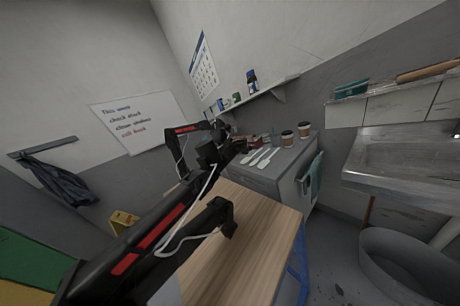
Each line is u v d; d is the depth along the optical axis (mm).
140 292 161
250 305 204
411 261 545
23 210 931
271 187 494
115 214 1325
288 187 538
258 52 711
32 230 909
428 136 386
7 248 822
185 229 247
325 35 470
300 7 482
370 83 442
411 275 558
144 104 1500
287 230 292
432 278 488
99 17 1176
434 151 365
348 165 401
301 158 586
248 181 667
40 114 1054
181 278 284
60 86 1097
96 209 1379
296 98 679
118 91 1342
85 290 123
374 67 420
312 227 901
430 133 393
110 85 1295
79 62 1143
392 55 381
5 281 837
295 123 765
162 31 1508
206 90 1434
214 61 1057
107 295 136
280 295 656
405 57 366
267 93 809
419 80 313
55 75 1071
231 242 318
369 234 615
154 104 1566
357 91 421
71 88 1137
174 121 1754
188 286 264
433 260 476
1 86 928
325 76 533
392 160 443
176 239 224
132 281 162
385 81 414
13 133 989
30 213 956
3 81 930
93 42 1177
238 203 443
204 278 266
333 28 445
